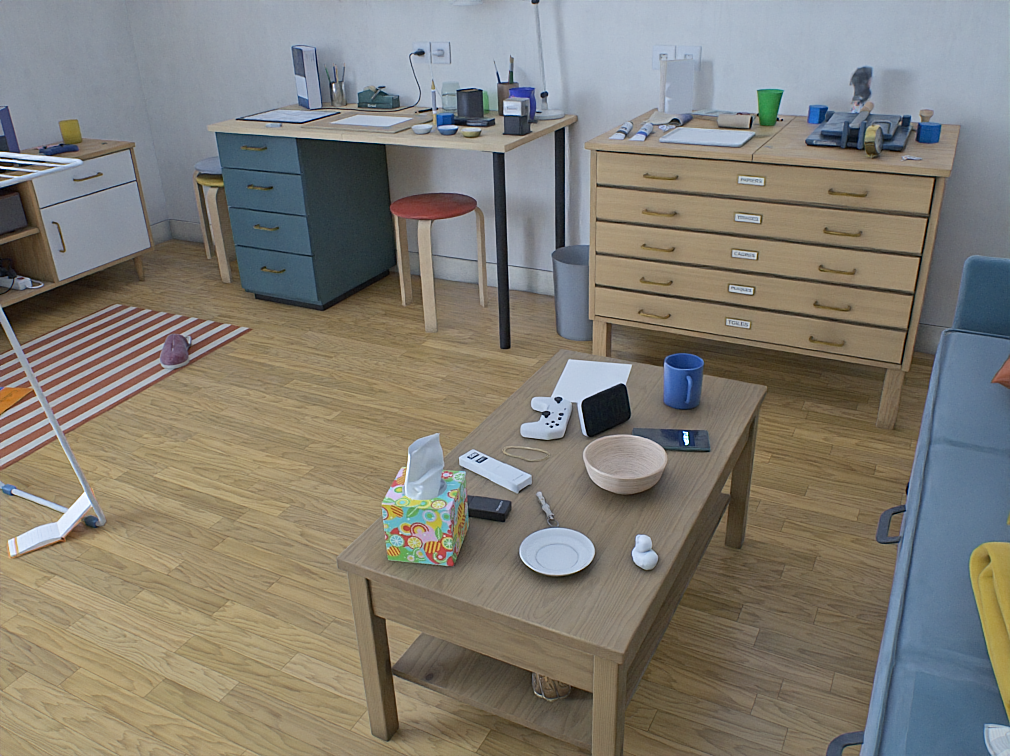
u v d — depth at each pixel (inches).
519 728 63.08
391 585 53.84
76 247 140.38
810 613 72.82
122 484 94.54
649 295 105.92
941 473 60.49
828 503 87.01
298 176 127.28
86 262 142.58
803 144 96.25
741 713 63.56
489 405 108.29
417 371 117.77
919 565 51.77
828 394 107.90
